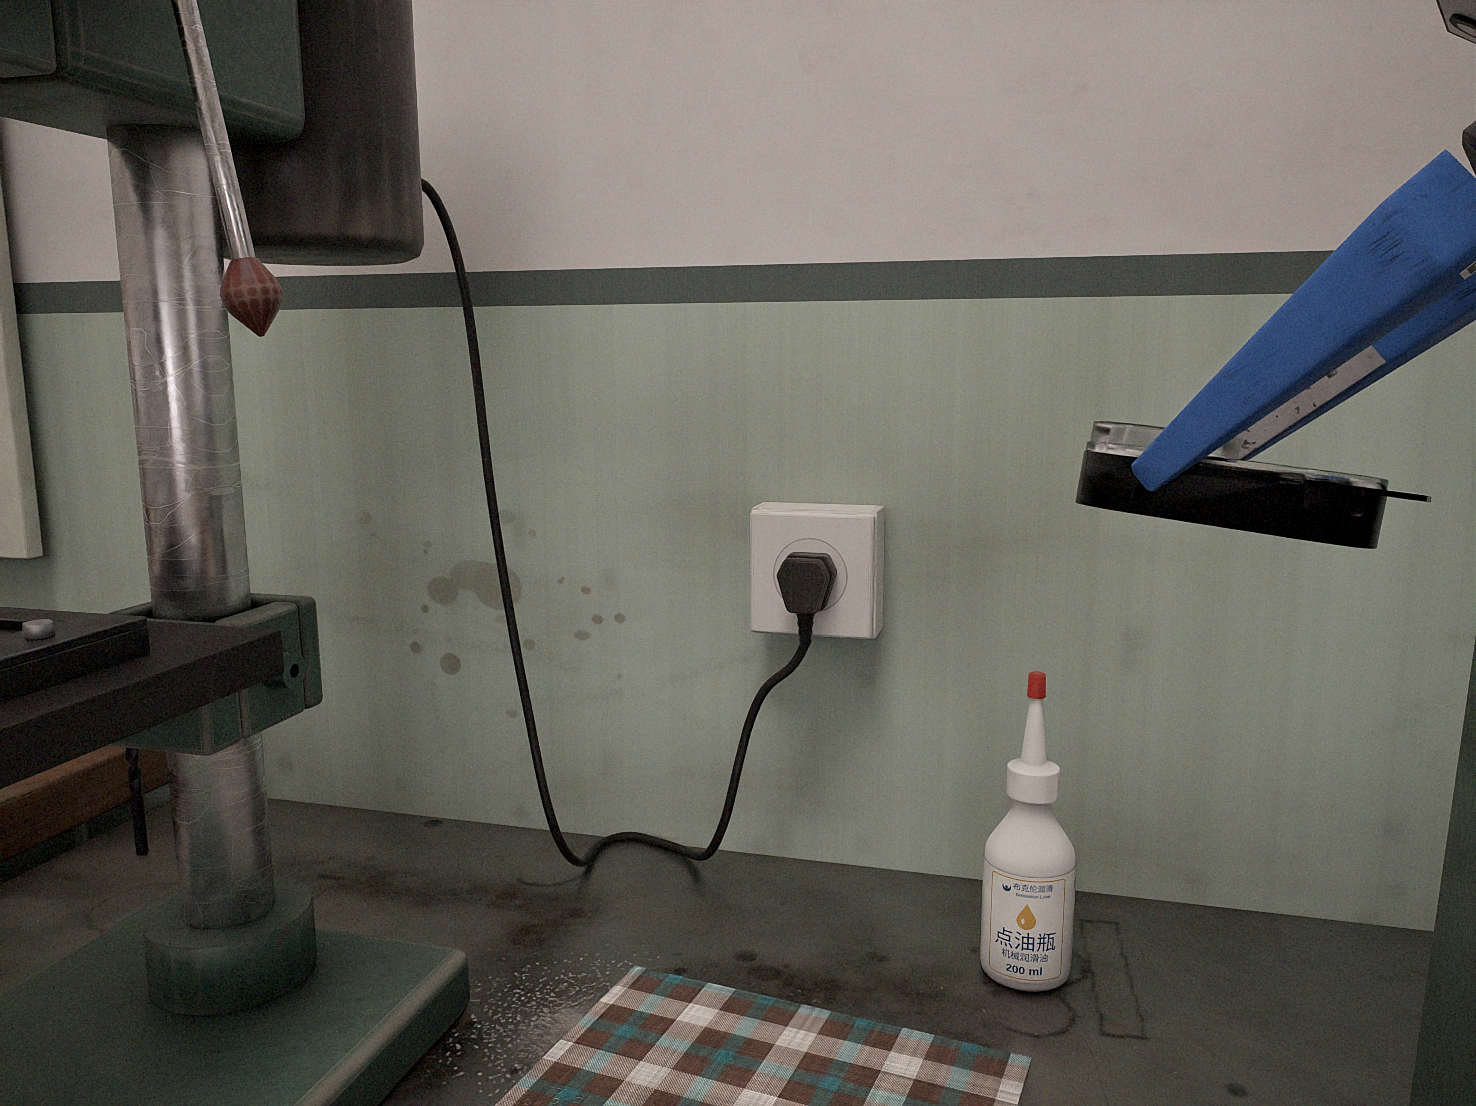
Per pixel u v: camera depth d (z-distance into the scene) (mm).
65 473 972
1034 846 658
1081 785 787
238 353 907
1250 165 696
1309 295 386
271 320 442
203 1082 530
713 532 827
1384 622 719
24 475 946
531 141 814
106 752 934
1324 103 680
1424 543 705
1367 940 728
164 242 536
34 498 956
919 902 780
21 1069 540
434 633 903
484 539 877
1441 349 685
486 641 892
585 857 824
